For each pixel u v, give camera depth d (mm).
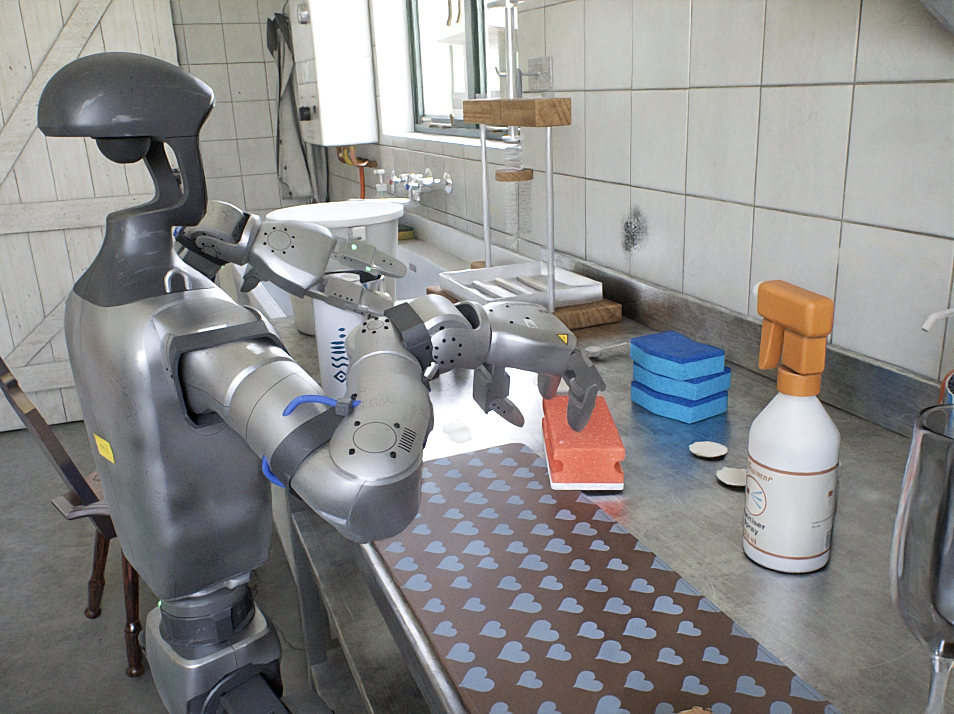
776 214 1066
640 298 1347
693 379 947
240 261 931
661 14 1224
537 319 726
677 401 962
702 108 1170
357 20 2572
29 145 3174
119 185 3310
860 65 910
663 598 631
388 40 2592
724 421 961
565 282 1503
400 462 541
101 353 689
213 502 738
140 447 694
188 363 619
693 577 664
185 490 718
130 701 1867
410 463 544
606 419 863
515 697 536
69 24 3090
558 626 604
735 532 727
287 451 552
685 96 1201
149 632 863
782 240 1064
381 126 2666
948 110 821
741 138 1105
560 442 804
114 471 756
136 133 673
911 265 889
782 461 636
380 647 1162
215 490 737
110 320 681
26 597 2282
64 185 3249
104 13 3130
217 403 611
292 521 1541
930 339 881
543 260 1658
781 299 636
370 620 1223
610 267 1473
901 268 901
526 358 701
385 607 670
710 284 1215
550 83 1563
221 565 784
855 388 953
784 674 546
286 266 924
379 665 1126
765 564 669
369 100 2651
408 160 2463
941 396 761
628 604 626
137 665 1938
